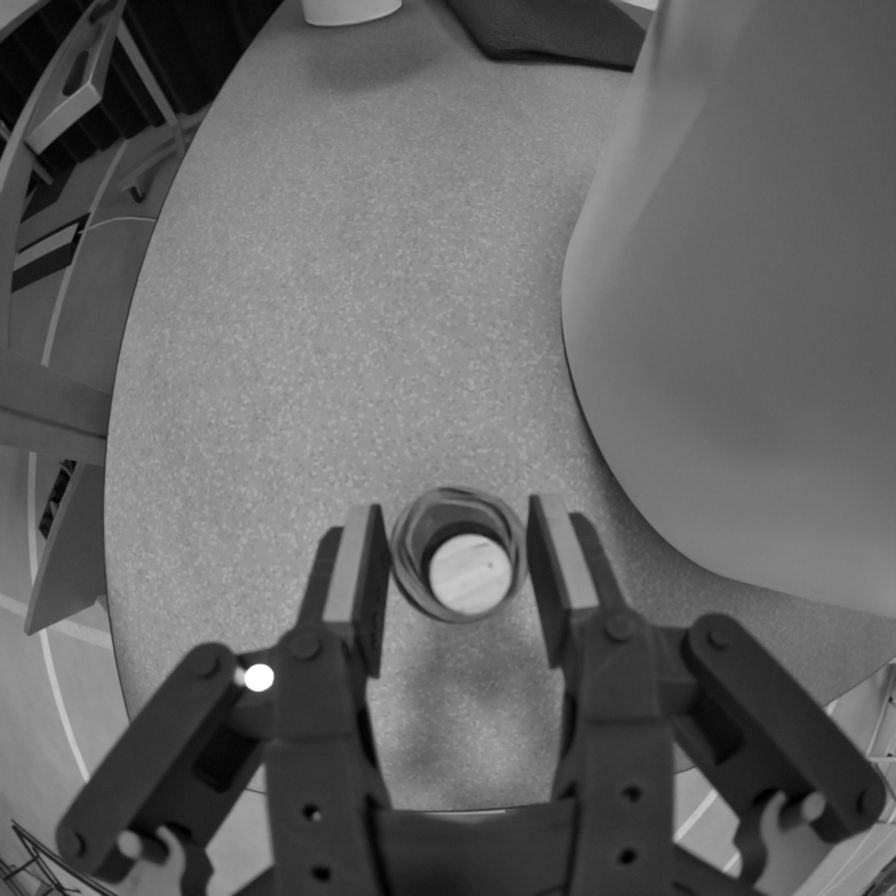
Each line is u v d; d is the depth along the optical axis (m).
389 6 0.231
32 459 0.895
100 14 0.206
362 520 0.094
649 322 0.107
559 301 0.196
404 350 0.191
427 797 0.158
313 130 0.213
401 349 0.191
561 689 0.169
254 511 0.178
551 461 0.185
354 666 0.069
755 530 0.099
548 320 0.195
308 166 0.208
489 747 0.164
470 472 0.183
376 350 0.190
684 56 0.051
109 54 0.170
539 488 0.183
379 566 0.095
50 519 0.824
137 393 0.185
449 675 0.170
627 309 0.118
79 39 0.185
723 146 0.053
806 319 0.052
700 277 0.078
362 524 0.093
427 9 0.247
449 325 0.193
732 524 0.110
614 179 0.109
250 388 0.187
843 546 0.064
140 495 0.177
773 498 0.083
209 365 0.188
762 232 0.054
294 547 0.177
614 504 0.182
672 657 0.061
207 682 0.055
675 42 0.052
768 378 0.068
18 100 0.512
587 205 0.150
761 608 0.175
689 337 0.091
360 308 0.193
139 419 0.183
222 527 0.177
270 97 0.220
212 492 0.179
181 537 0.175
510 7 0.227
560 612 0.072
